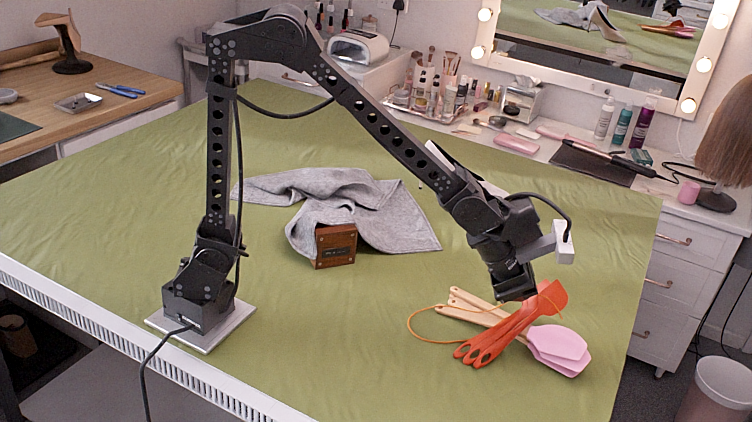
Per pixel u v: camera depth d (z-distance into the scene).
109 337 1.105
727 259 1.982
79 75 2.059
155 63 2.723
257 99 2.052
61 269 1.205
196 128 1.815
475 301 1.216
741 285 2.457
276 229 1.401
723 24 2.009
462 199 0.961
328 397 0.999
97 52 2.429
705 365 2.116
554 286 1.151
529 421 0.996
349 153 1.771
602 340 1.184
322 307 1.187
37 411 1.692
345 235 1.269
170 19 2.713
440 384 1.047
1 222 1.318
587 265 1.400
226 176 0.954
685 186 1.976
